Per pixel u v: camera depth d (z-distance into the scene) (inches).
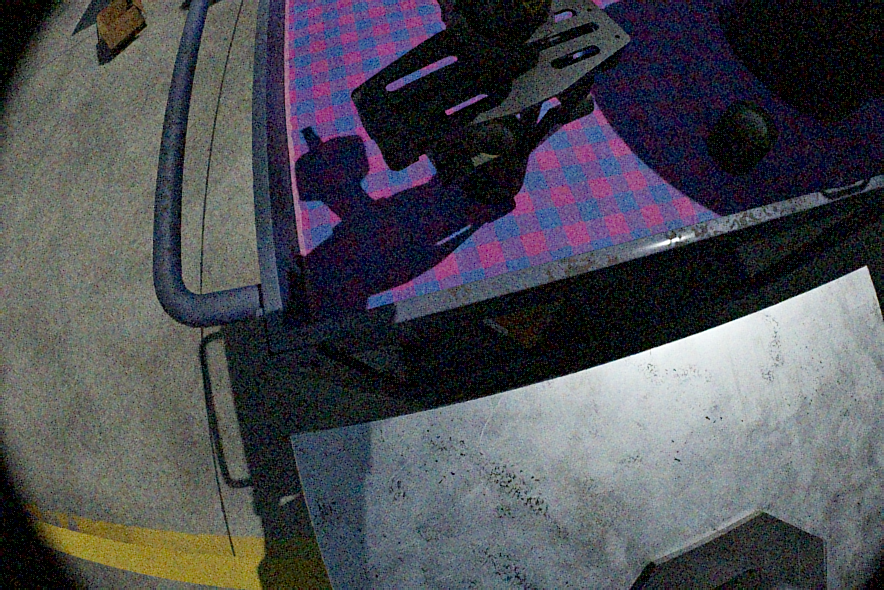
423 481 9.58
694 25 15.66
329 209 12.86
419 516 9.32
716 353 10.40
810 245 26.33
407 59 8.11
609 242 12.55
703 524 9.08
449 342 35.78
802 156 13.72
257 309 10.63
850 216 21.52
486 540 9.15
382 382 17.60
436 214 12.79
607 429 9.91
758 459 9.52
